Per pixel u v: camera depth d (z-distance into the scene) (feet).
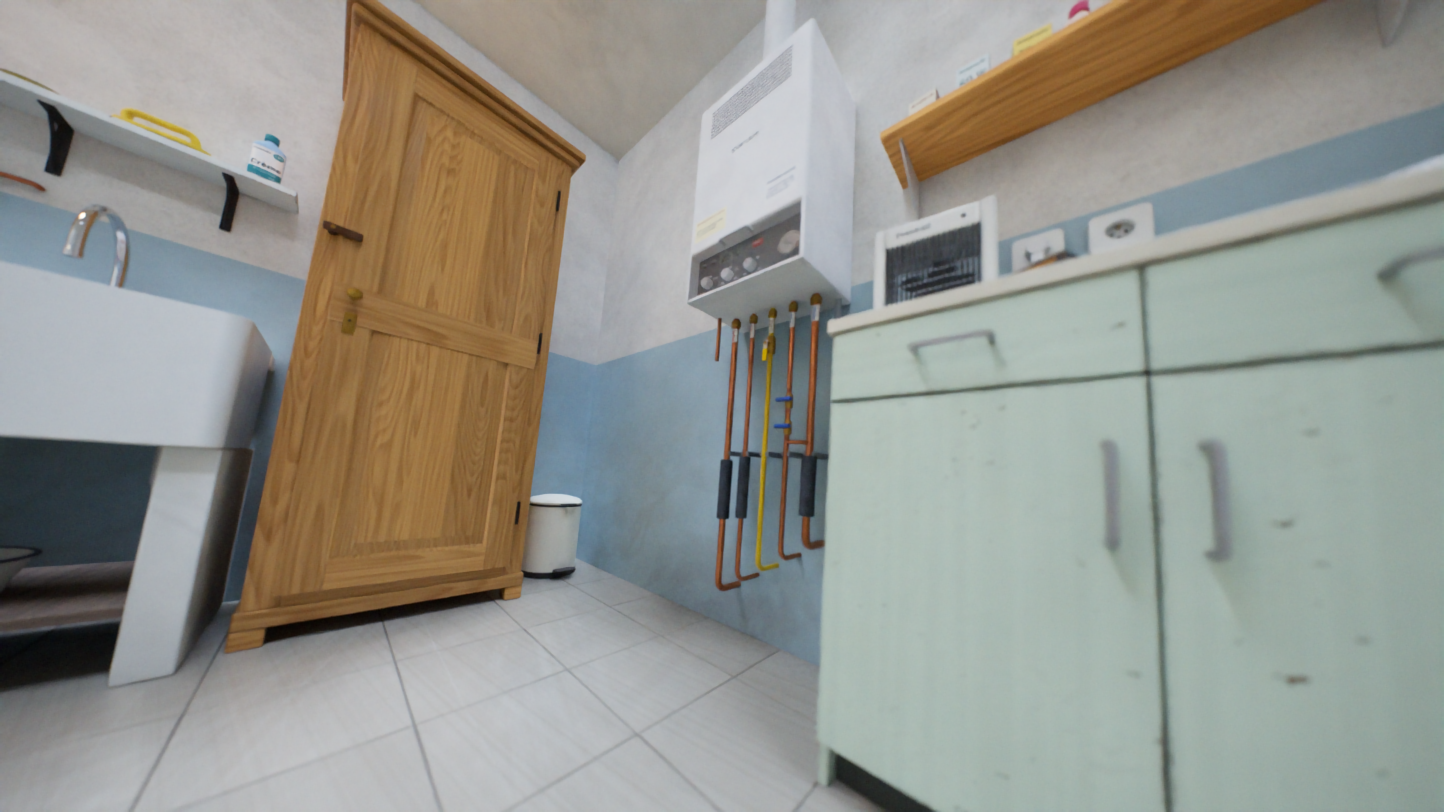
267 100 4.011
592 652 3.259
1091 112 2.475
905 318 1.968
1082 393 1.444
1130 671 1.263
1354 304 1.062
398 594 3.601
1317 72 1.864
